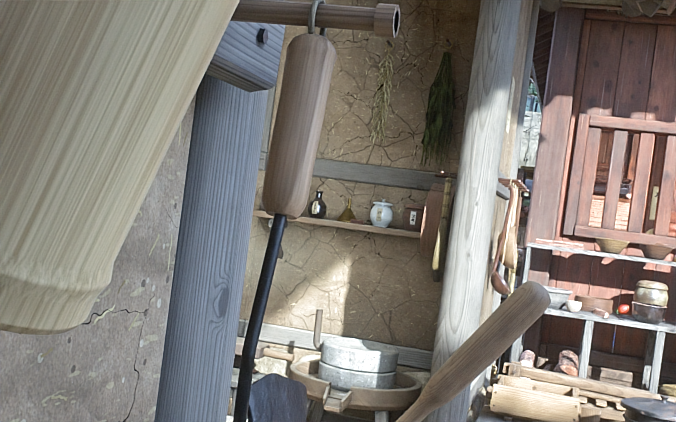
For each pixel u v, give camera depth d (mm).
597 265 5851
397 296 4364
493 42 3204
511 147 4076
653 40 5789
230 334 798
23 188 253
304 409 648
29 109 249
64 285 270
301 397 649
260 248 4541
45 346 558
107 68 253
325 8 564
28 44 246
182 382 755
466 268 3215
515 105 3980
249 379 519
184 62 269
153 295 697
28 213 256
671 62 5758
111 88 255
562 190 5912
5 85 247
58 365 576
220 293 769
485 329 2041
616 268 5821
